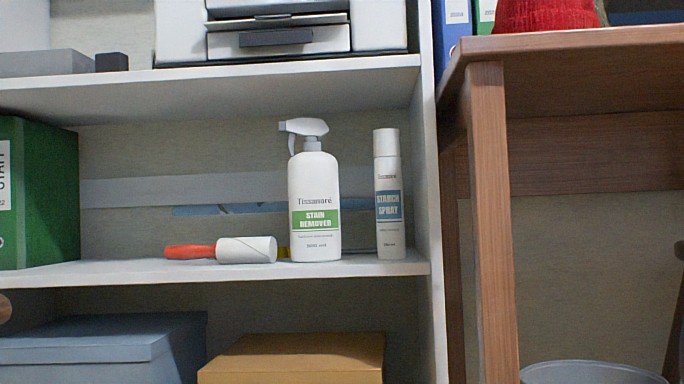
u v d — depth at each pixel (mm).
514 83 912
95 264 1175
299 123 1025
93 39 1410
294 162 1014
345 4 980
